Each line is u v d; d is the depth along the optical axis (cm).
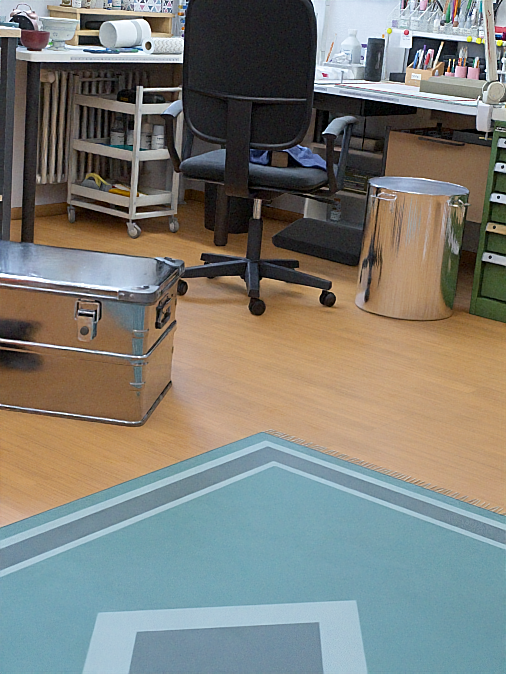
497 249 451.7
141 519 263.6
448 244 439.5
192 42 416.6
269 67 409.1
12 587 230.4
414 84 522.2
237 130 416.1
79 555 245.1
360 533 266.1
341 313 445.8
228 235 562.8
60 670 204.8
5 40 452.0
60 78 545.8
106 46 540.4
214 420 327.4
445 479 301.3
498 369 394.9
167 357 342.6
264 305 432.8
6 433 305.9
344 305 457.3
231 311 435.5
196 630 221.0
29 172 491.4
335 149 552.5
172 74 612.4
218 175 429.2
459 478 302.7
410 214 433.6
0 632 214.7
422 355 402.8
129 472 288.9
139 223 572.0
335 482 292.3
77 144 549.5
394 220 436.2
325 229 543.5
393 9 551.7
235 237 559.8
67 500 270.9
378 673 212.3
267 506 275.6
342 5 568.0
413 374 381.9
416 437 328.0
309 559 252.0
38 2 538.4
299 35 404.3
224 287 468.2
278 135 416.6
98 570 239.7
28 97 483.9
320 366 381.7
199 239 548.9
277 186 424.7
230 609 229.3
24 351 316.3
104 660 208.8
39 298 312.7
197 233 561.2
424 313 443.3
